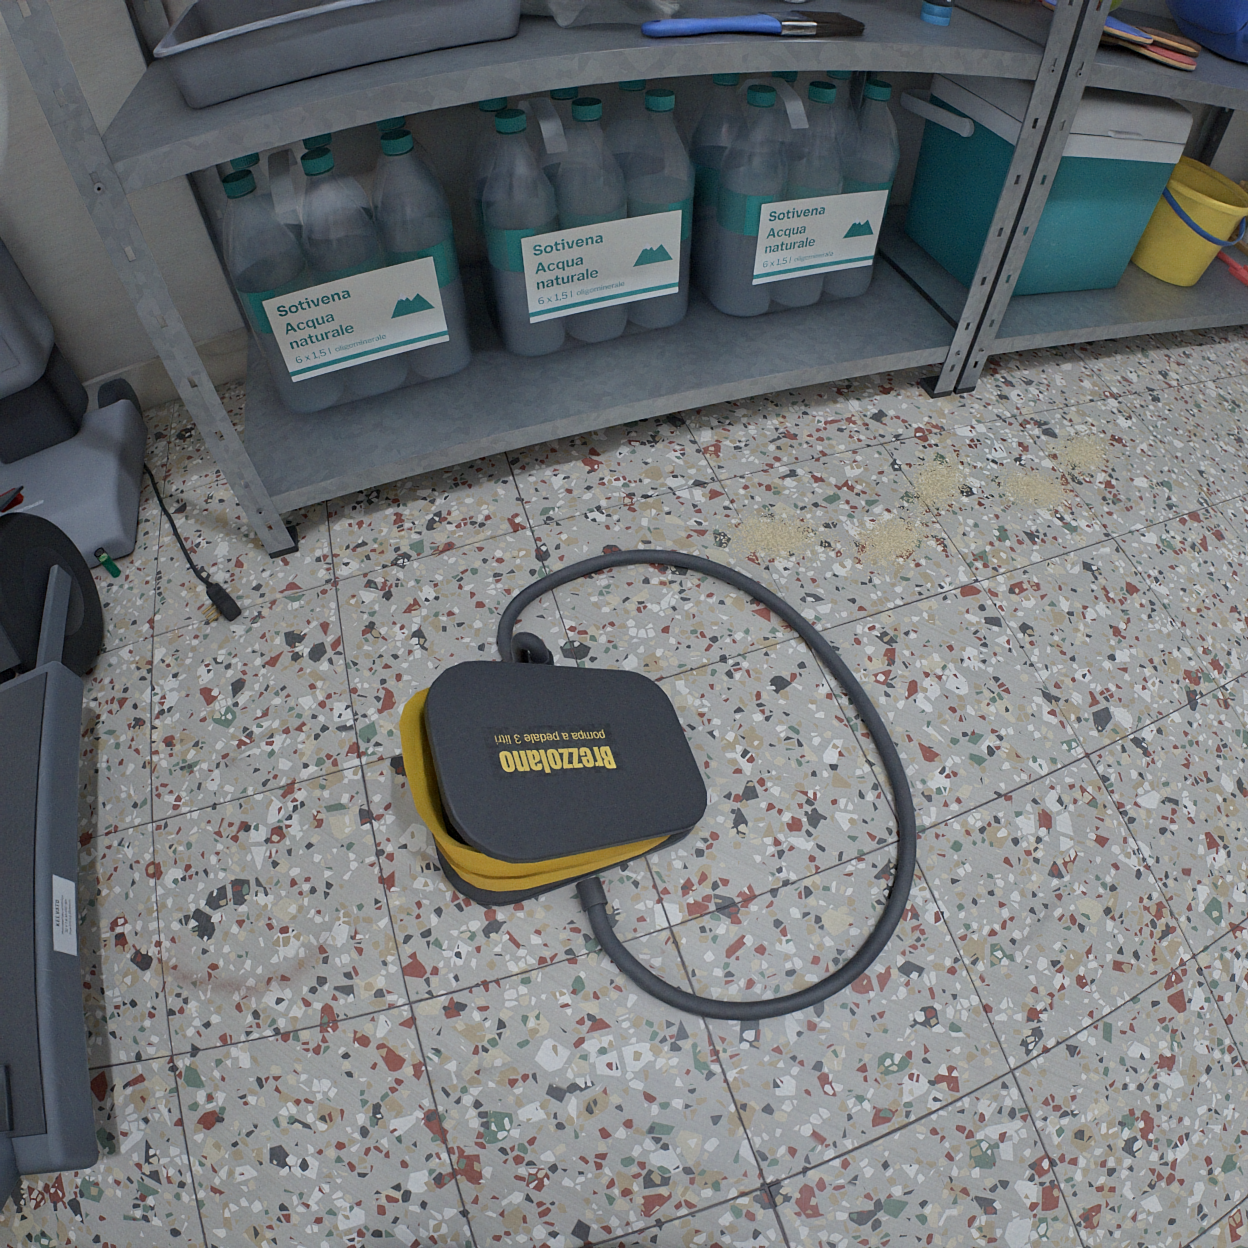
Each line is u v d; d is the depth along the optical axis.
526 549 0.904
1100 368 1.113
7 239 0.784
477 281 1.060
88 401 0.985
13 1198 0.495
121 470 0.915
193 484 0.987
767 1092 0.582
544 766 0.637
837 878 0.685
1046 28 0.707
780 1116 0.570
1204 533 0.913
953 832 0.703
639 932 0.663
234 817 0.724
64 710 0.648
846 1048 0.599
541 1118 0.574
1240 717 0.755
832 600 0.857
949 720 0.770
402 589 0.876
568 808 0.622
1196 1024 0.575
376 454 0.859
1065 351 1.135
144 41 0.656
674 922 0.667
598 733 0.688
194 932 0.657
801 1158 0.549
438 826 0.587
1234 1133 0.511
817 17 0.573
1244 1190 0.479
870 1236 0.507
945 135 0.952
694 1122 0.570
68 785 0.617
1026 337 0.995
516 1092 0.586
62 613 0.732
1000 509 0.933
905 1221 0.512
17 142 0.692
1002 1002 0.610
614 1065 0.599
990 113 0.846
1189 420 1.049
